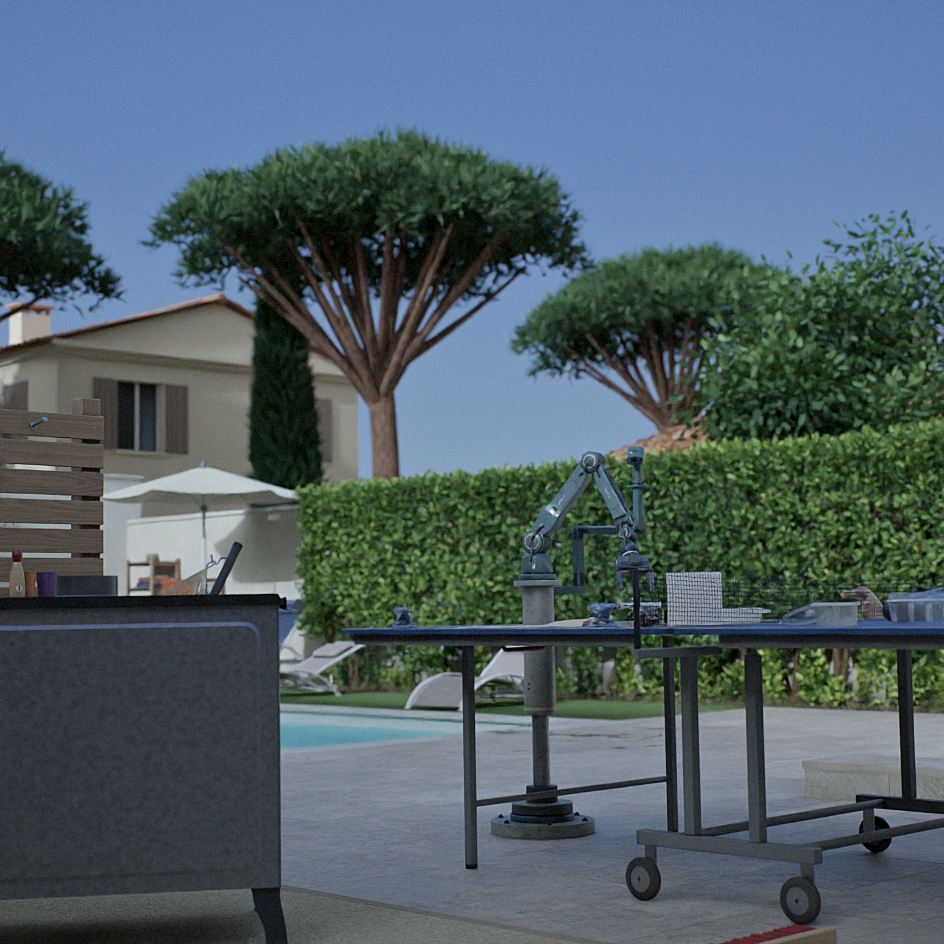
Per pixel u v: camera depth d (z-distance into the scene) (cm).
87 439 613.4
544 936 415.9
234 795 406.0
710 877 501.0
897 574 1289.9
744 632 421.3
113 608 404.8
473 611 1630.9
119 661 403.7
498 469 1605.4
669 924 428.7
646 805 682.5
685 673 459.1
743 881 492.8
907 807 531.1
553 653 609.4
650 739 1013.3
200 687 406.7
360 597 1779.9
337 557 1820.9
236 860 404.9
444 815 660.8
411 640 516.9
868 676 1306.0
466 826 526.8
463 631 495.8
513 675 1363.7
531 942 408.7
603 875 508.0
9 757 397.3
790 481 1383.8
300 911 455.9
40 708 399.5
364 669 1776.8
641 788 745.5
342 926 433.4
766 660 1382.3
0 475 586.9
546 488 1606.6
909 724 532.8
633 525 597.2
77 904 472.7
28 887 396.0
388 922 437.8
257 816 406.6
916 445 1274.3
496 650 1694.2
